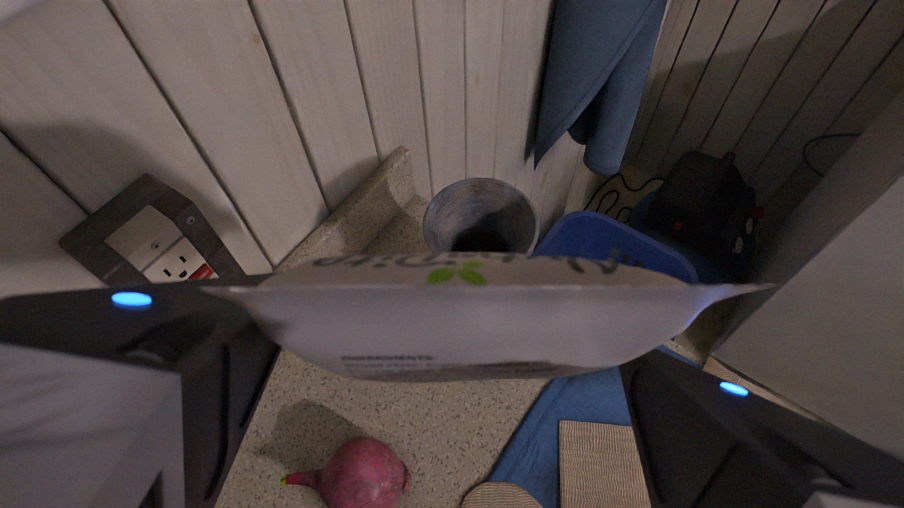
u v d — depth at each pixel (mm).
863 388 1213
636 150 1812
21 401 55
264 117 431
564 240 1493
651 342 98
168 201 351
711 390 105
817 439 91
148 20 318
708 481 88
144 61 333
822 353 1210
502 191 450
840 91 1301
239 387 88
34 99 290
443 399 549
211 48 361
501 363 99
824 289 1075
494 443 526
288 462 522
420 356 94
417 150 667
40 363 59
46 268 344
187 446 69
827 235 1012
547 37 831
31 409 54
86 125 319
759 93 1421
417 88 596
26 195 311
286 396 555
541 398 545
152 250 342
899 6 1119
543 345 95
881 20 1153
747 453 82
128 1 304
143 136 353
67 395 56
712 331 1556
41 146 305
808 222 1236
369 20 476
